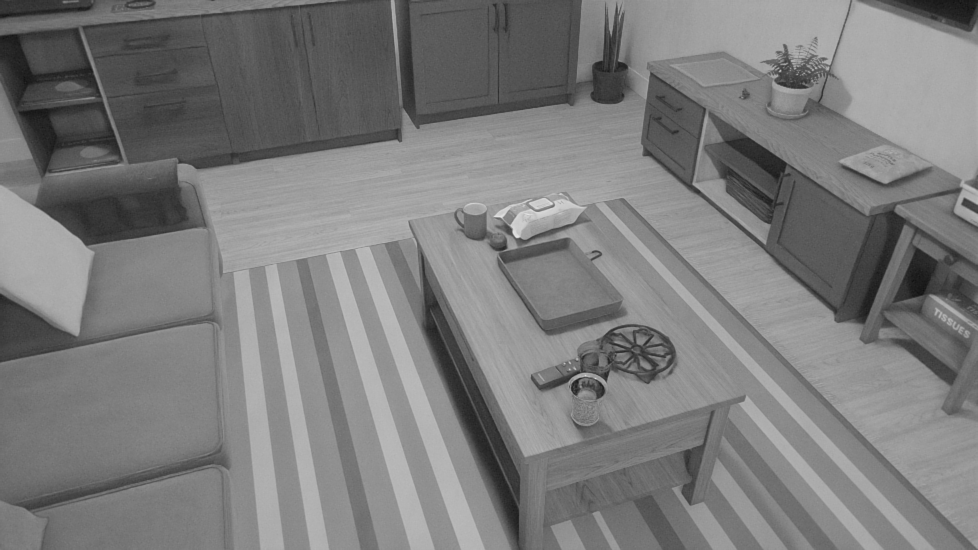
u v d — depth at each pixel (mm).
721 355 2563
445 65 3984
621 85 4384
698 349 1923
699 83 3287
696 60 3553
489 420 2181
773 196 2930
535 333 1982
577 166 3762
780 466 2162
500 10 3903
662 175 3674
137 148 3543
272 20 3417
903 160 2558
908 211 2291
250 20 3385
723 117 3053
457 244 2347
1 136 3786
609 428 1700
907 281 2709
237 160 3849
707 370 1857
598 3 4476
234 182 3650
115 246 2395
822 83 3092
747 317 2742
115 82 3344
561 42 4137
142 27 3253
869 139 2810
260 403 2390
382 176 3690
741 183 3211
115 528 1524
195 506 1569
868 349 2590
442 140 4031
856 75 2912
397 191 3561
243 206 3453
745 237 3196
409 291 2885
